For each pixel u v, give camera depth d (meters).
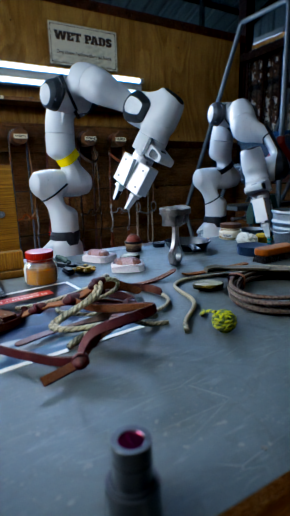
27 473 0.326
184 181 2.864
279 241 1.229
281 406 0.410
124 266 0.994
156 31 2.512
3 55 2.068
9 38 2.067
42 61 2.178
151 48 2.517
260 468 0.325
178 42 2.613
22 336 0.607
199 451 0.347
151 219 2.777
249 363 0.505
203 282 0.819
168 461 0.335
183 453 0.345
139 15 2.425
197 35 2.681
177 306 0.731
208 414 0.400
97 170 2.392
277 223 1.214
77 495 0.302
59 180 1.392
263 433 0.368
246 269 0.872
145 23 2.461
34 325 0.652
